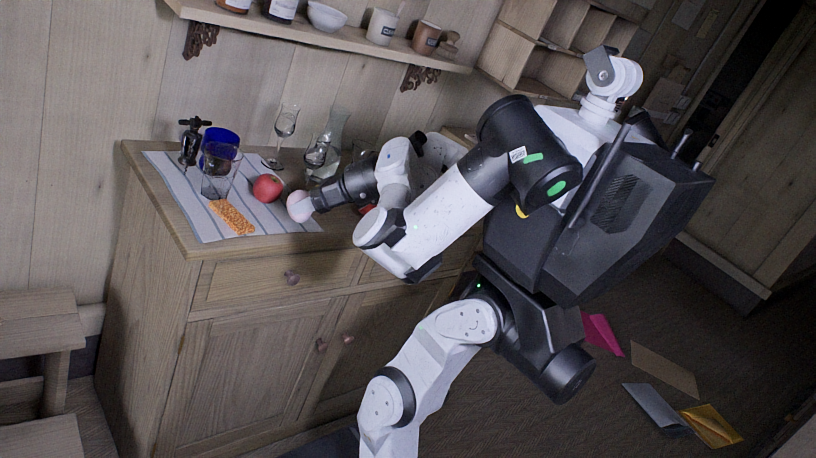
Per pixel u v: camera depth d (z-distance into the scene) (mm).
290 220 1328
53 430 1342
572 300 944
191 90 1447
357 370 1851
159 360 1319
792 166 4028
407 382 1279
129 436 1511
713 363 3441
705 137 6776
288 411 1727
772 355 3873
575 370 1010
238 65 1485
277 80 1582
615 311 3521
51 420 1360
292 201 1215
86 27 1220
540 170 759
